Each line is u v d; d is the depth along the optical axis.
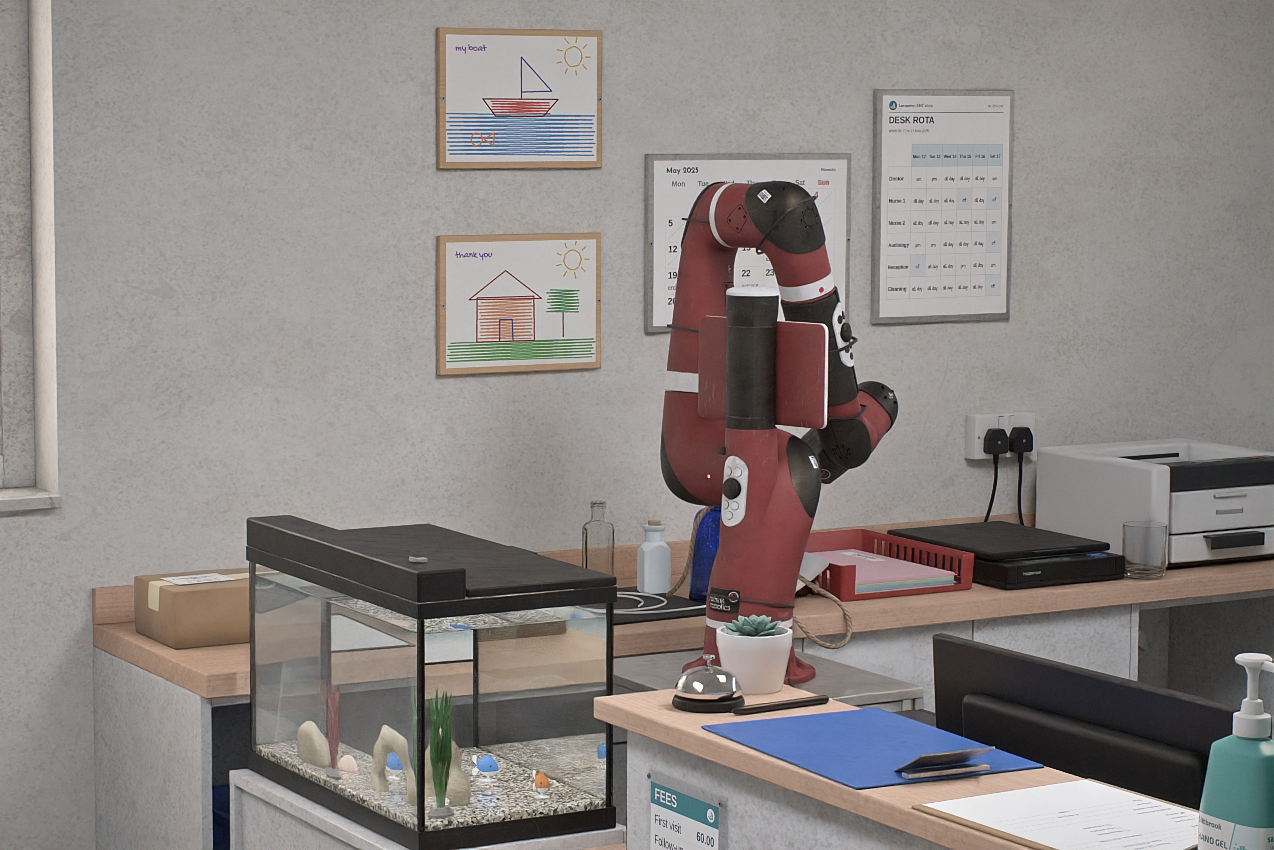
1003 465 5.888
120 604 4.963
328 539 4.259
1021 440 5.835
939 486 5.813
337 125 5.096
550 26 5.285
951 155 5.734
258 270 5.049
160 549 5.008
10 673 4.896
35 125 4.916
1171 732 3.120
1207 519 5.605
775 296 4.621
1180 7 6.001
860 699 4.554
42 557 4.905
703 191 4.824
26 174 4.942
